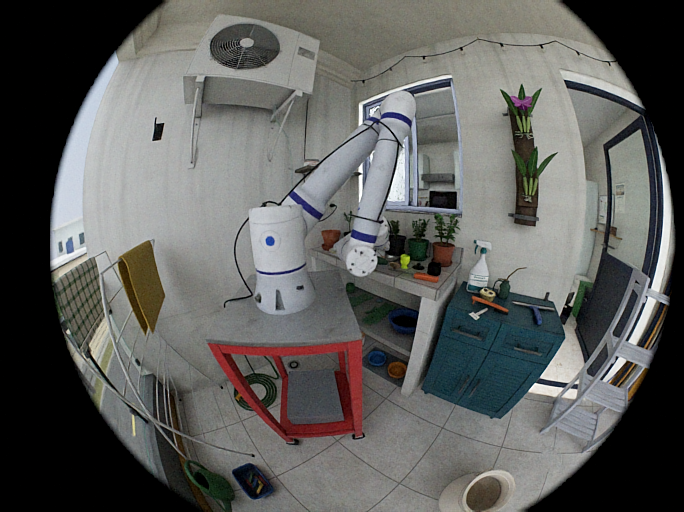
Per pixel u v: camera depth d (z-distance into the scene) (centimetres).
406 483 27.4
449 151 296.9
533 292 64.2
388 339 92.3
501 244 76.0
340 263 102.1
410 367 81.0
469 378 62.0
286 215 41.5
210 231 74.1
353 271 53.8
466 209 86.8
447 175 270.0
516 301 62.5
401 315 110.4
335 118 120.1
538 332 40.4
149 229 45.6
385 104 49.3
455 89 71.0
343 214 139.3
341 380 82.8
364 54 86.6
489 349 57.1
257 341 31.8
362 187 141.2
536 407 42.4
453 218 89.0
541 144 49.0
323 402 59.9
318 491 22.4
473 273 76.6
